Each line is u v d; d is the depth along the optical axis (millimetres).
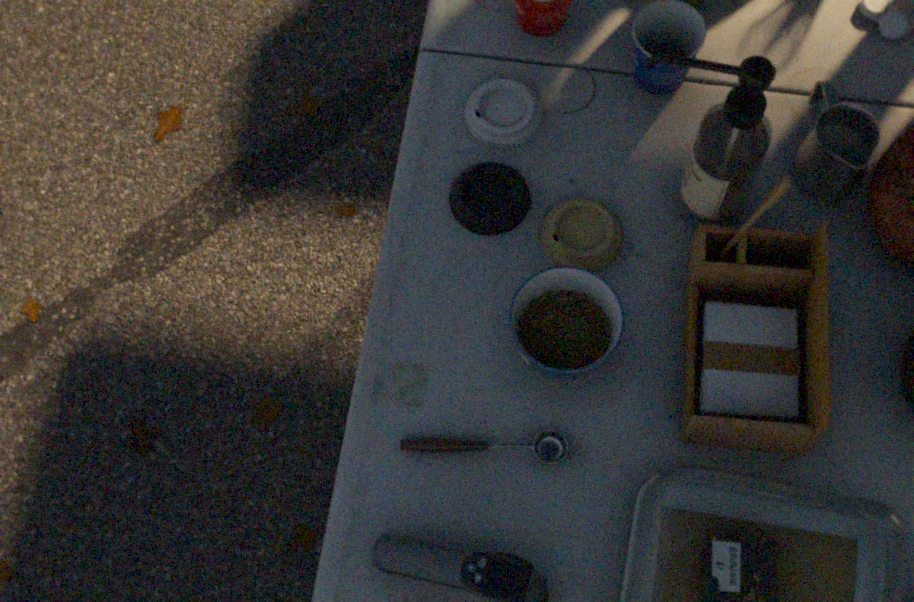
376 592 1245
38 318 2166
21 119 2318
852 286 1360
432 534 1266
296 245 2210
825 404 1200
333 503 1282
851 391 1315
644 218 1395
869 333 1339
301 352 2133
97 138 2300
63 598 1983
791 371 1278
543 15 1434
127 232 2226
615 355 1335
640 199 1404
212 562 2000
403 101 2317
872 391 1314
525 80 1466
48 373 2127
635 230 1390
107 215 2239
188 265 2199
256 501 2037
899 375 1320
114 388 2115
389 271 1377
